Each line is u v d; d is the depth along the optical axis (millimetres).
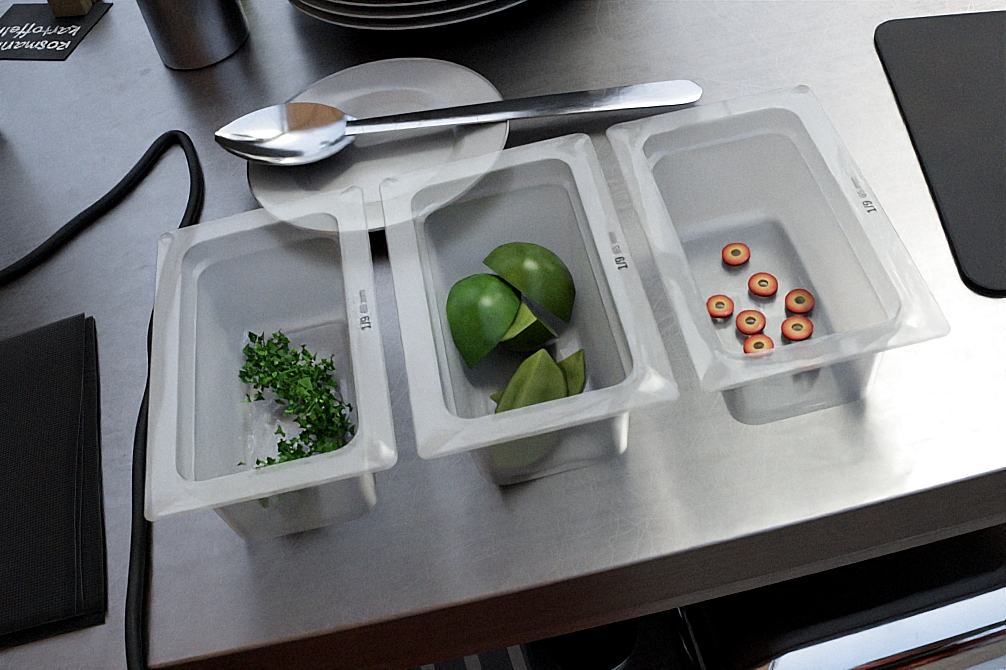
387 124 672
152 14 753
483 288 555
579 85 702
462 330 546
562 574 485
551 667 844
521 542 499
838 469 496
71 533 530
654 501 502
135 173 709
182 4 744
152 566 521
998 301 542
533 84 710
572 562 488
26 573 519
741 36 710
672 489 504
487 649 552
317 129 692
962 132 617
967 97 635
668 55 708
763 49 698
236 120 685
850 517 487
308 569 507
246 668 497
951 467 487
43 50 841
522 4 771
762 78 680
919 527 505
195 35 764
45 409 585
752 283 566
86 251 676
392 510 521
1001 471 483
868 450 500
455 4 731
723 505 494
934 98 639
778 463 504
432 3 740
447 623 495
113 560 526
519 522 506
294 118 694
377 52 761
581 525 500
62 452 564
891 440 501
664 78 694
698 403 532
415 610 485
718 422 523
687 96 662
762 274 569
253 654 489
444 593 488
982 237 565
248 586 506
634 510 500
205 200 688
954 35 674
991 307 540
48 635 503
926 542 551
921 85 648
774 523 484
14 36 865
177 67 785
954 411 505
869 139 630
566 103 668
